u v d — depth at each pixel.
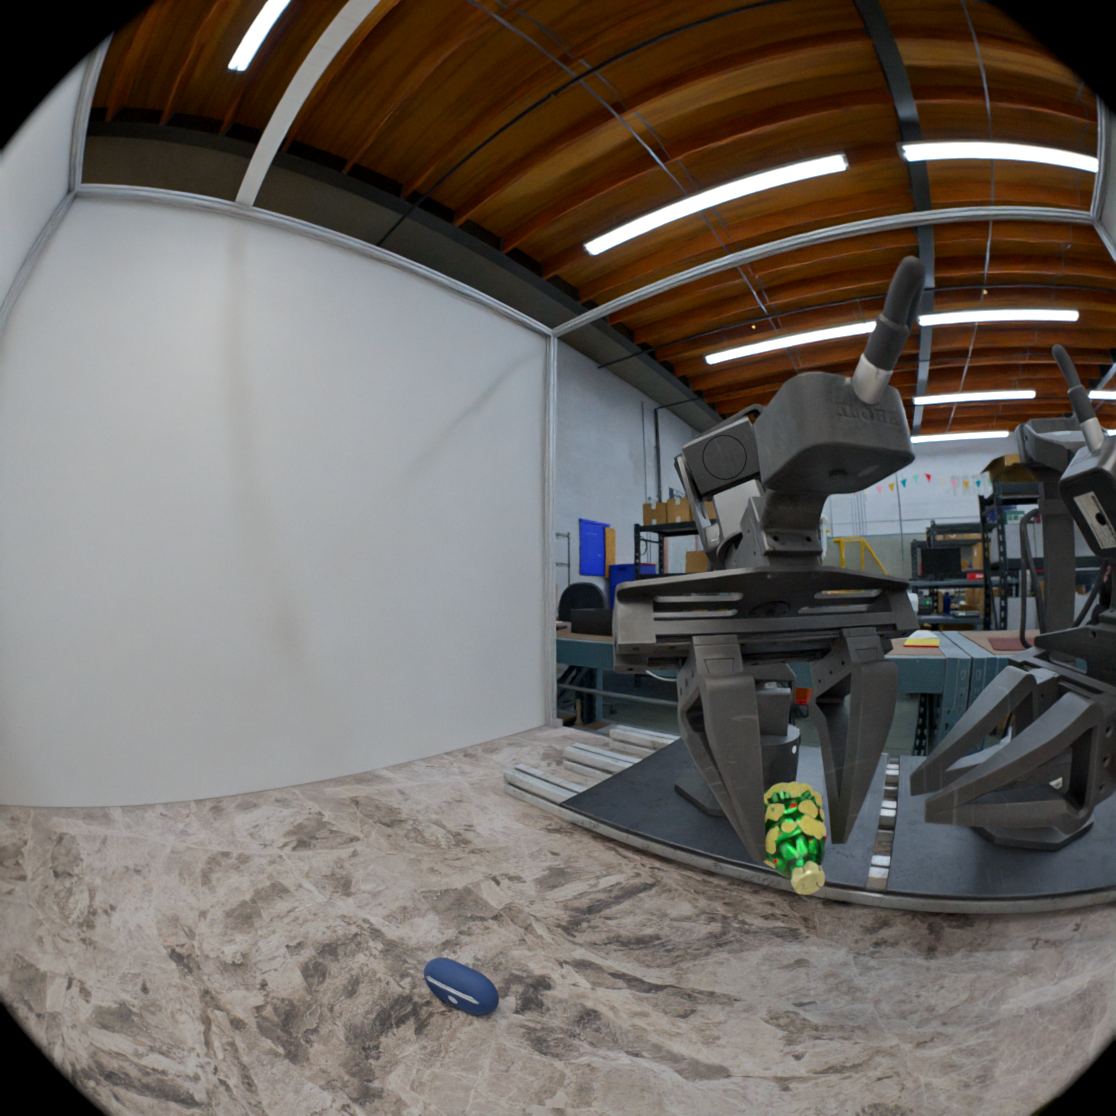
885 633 0.170
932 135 1.311
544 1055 0.174
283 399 0.575
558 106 1.987
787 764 0.482
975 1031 0.079
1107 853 0.118
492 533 0.914
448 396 0.827
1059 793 0.077
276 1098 0.076
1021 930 0.145
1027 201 1.203
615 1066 0.162
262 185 2.044
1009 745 0.097
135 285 0.331
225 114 1.163
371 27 0.861
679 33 1.189
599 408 6.216
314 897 0.320
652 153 2.276
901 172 1.899
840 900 0.306
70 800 0.264
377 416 0.711
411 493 0.769
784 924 0.295
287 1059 0.116
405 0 0.762
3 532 0.216
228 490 0.517
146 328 0.370
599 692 1.650
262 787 0.527
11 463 0.217
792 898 0.332
